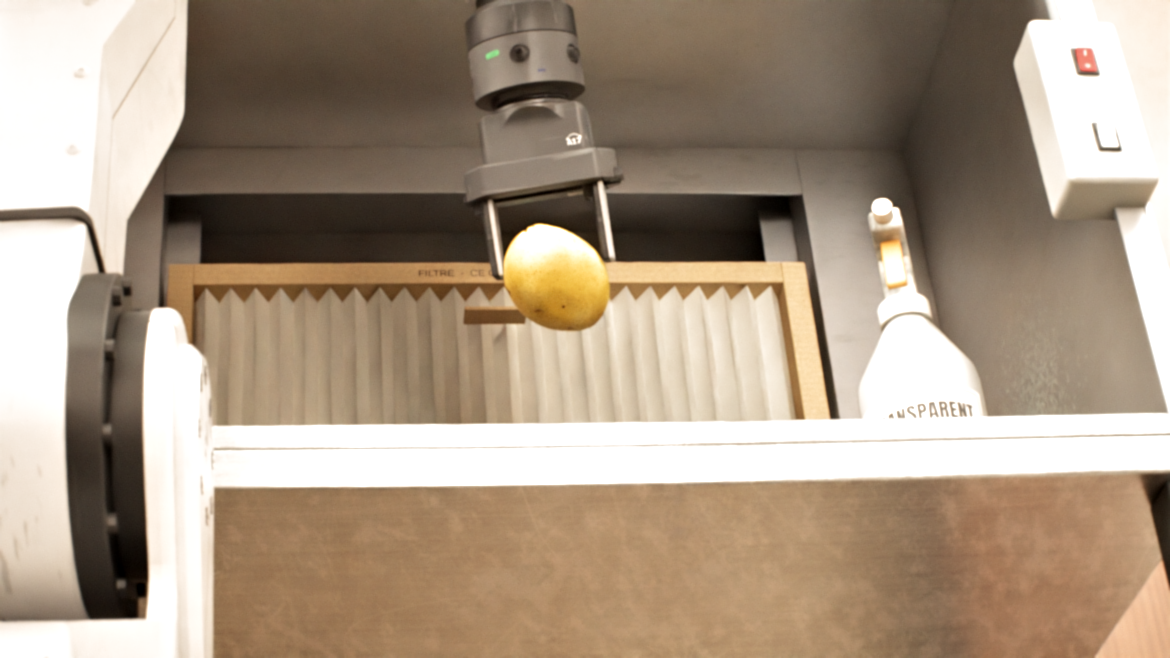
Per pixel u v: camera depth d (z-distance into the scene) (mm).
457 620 1532
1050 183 1575
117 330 822
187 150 2136
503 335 2072
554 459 1390
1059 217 1569
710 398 2052
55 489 777
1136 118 1571
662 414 2036
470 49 1666
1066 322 1740
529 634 1560
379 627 1533
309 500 1373
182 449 811
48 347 789
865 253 2147
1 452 774
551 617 1539
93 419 780
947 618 1594
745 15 2040
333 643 1549
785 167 2201
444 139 2162
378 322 2064
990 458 1424
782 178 2192
